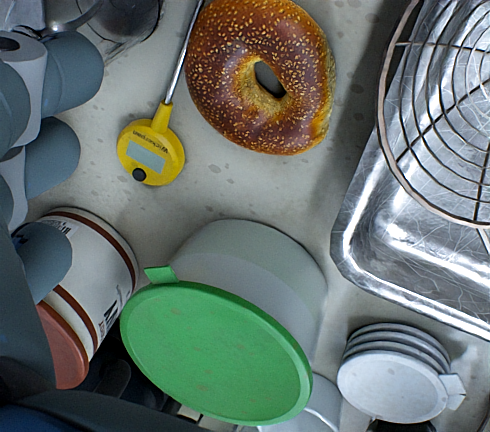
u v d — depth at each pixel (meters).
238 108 0.348
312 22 0.312
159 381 0.450
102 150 0.448
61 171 0.189
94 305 0.453
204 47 0.327
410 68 0.279
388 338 0.430
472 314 0.363
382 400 0.449
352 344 0.449
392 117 0.298
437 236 0.379
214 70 0.333
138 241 0.498
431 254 0.385
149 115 0.410
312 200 0.402
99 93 0.414
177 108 0.397
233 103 0.346
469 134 0.327
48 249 0.196
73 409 0.054
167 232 0.477
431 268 0.383
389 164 0.276
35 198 0.516
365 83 0.336
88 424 0.051
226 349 0.391
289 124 0.346
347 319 0.461
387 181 0.360
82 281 0.449
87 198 0.489
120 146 0.416
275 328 0.358
